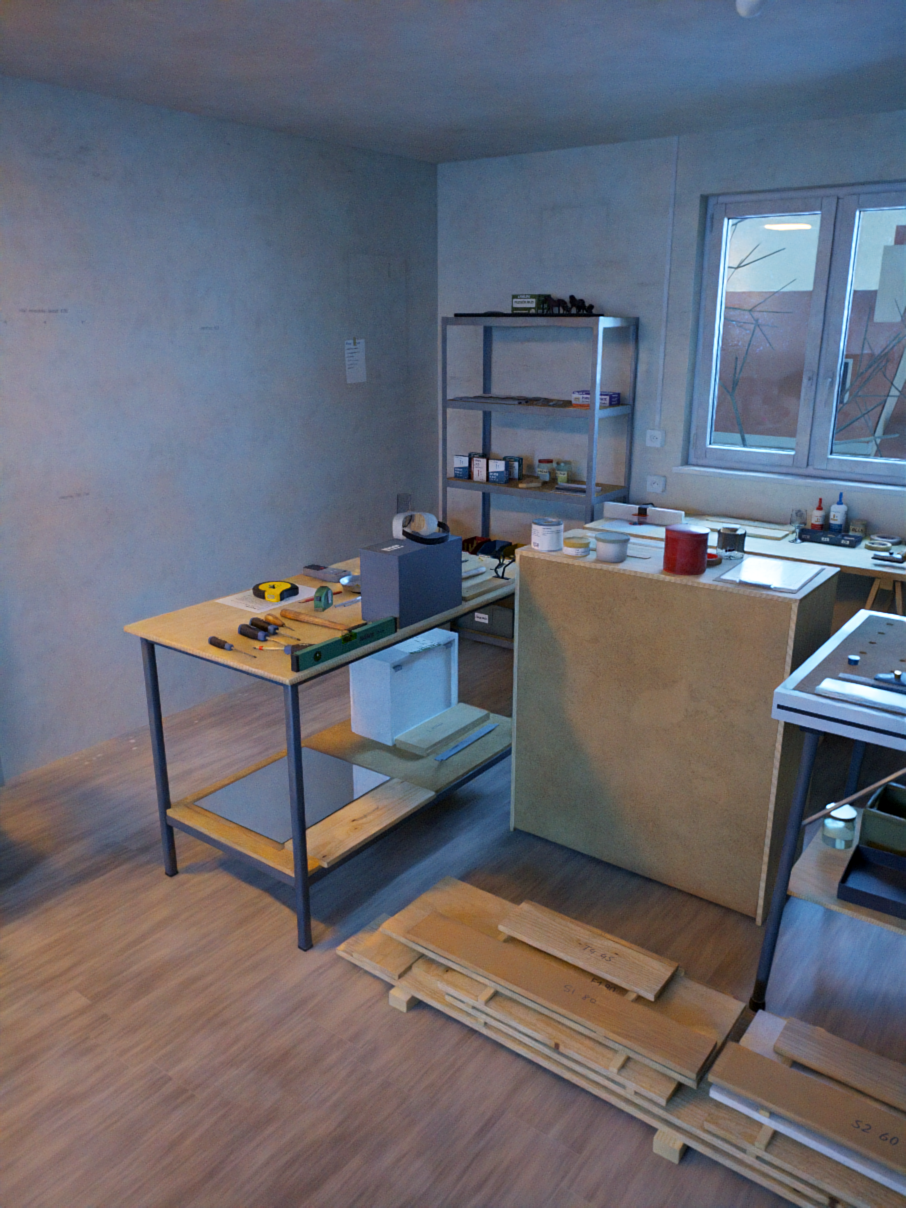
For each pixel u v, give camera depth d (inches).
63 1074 86.84
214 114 147.67
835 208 154.61
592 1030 84.23
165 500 155.87
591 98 136.30
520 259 189.05
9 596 136.93
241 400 164.96
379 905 111.78
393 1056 89.02
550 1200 74.56
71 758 148.65
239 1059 88.62
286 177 164.09
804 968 101.13
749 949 104.14
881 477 161.14
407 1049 89.87
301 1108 83.17
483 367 198.86
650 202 170.34
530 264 187.97
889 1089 76.29
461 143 172.20
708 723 105.85
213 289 155.99
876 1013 94.62
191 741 154.65
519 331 193.20
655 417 179.81
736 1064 78.79
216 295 156.69
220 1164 77.67
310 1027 92.62
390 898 113.13
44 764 146.54
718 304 170.19
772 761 102.27
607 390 184.49
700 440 178.09
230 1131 80.81
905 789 103.58
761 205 161.37
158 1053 89.33
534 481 187.37
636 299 176.39
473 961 91.31
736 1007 87.05
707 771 107.41
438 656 138.41
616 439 185.88
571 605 113.12
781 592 98.30
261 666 95.28
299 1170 77.14
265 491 173.33
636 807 114.53
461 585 114.83
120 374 144.96
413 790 118.09
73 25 102.33
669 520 168.20
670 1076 79.99
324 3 94.95
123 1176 76.57
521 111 145.08
